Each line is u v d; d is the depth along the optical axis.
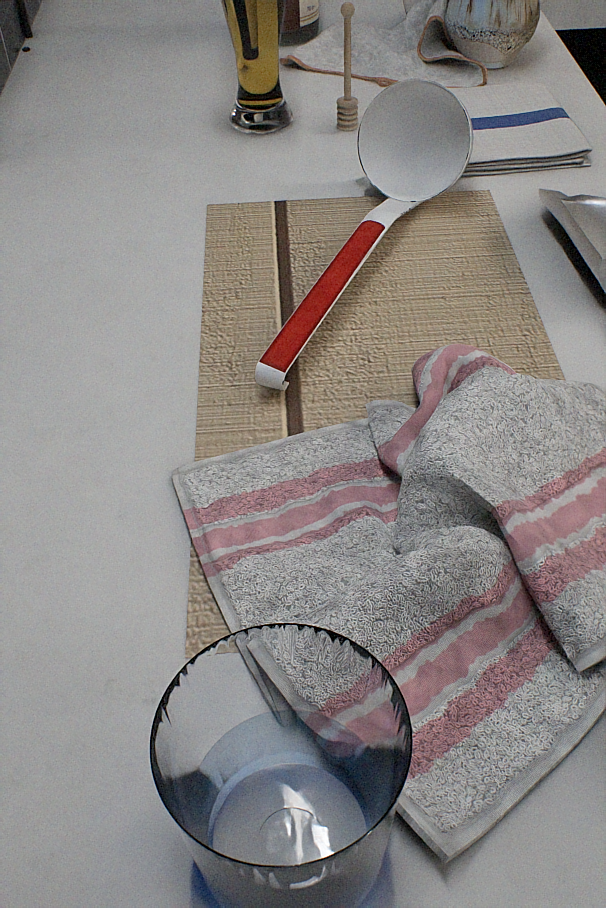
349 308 0.639
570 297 0.642
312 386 0.580
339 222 0.722
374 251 0.690
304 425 0.554
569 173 0.770
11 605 0.465
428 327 0.620
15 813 0.387
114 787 0.394
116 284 0.670
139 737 0.410
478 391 0.483
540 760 0.392
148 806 0.387
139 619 0.456
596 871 0.363
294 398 0.572
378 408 0.539
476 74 0.902
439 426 0.472
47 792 0.393
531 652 0.430
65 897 0.362
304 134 0.836
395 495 0.504
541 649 0.431
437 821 0.368
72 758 0.404
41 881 0.367
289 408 0.565
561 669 0.424
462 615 0.419
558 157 0.773
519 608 0.431
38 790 0.394
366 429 0.543
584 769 0.394
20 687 0.431
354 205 0.740
